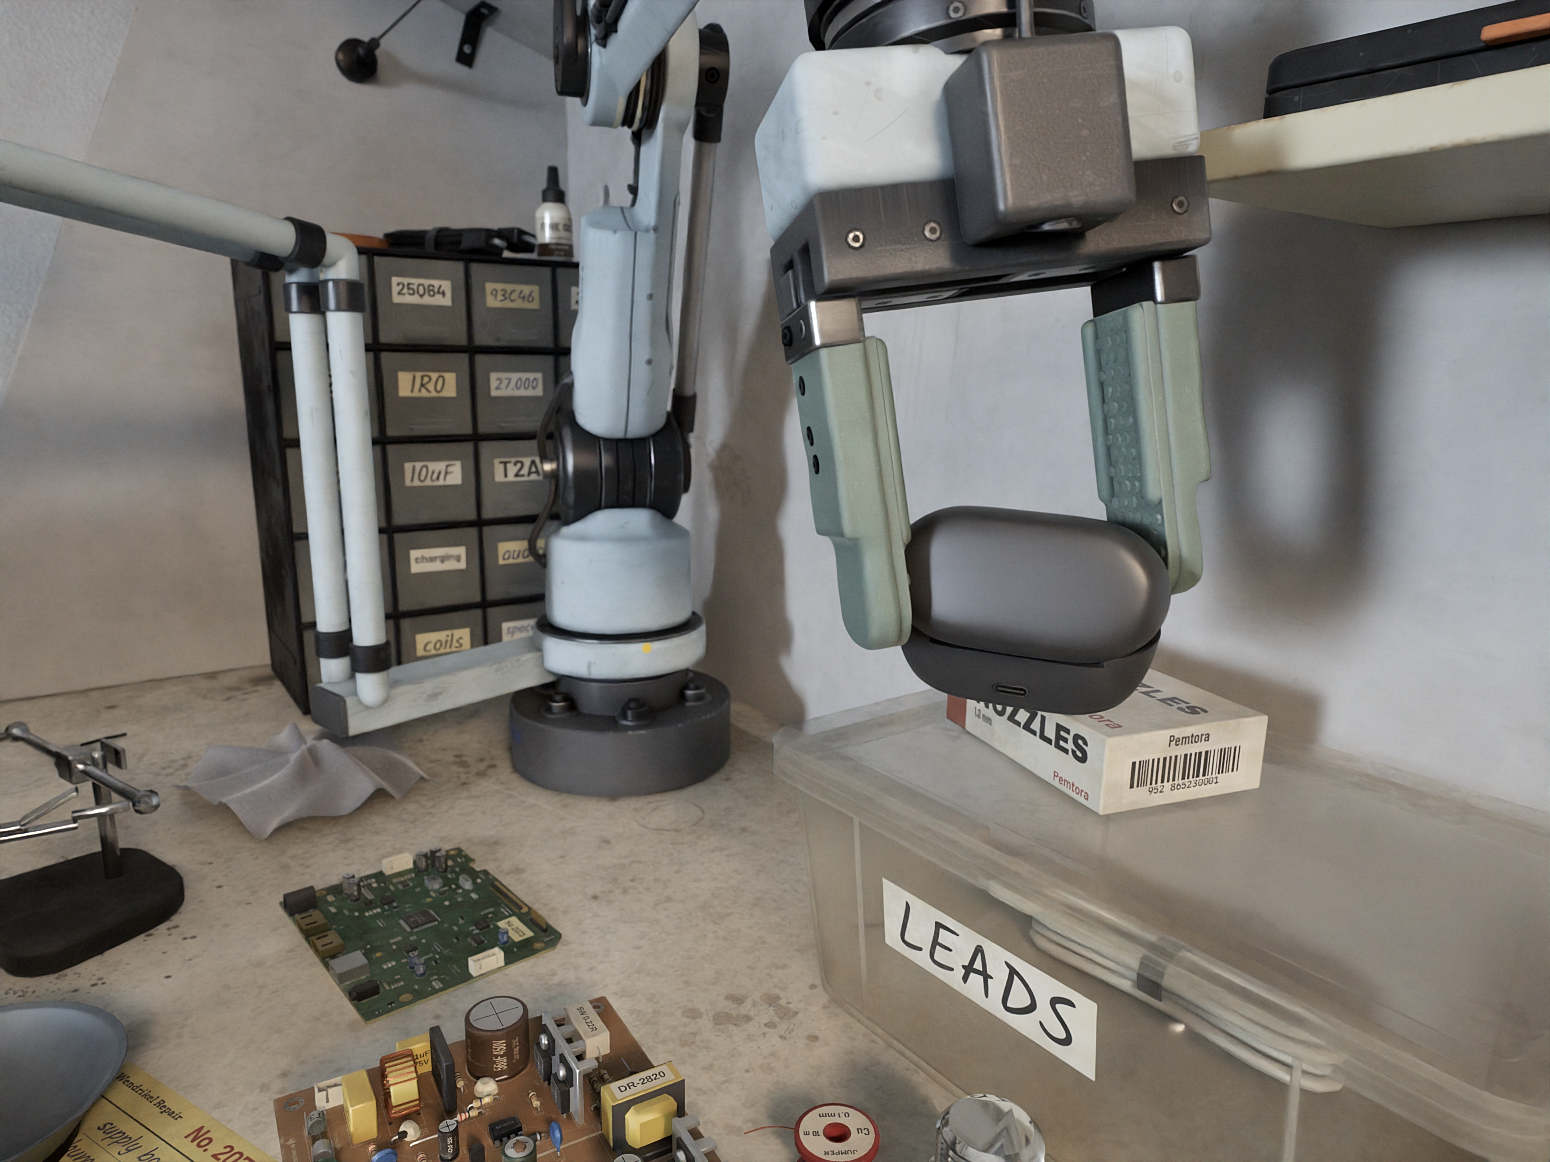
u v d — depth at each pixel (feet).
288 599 2.665
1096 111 0.675
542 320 2.936
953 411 2.041
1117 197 0.684
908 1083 1.343
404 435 2.766
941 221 0.734
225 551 2.998
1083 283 0.899
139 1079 1.330
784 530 2.577
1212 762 1.245
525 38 3.164
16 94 2.630
